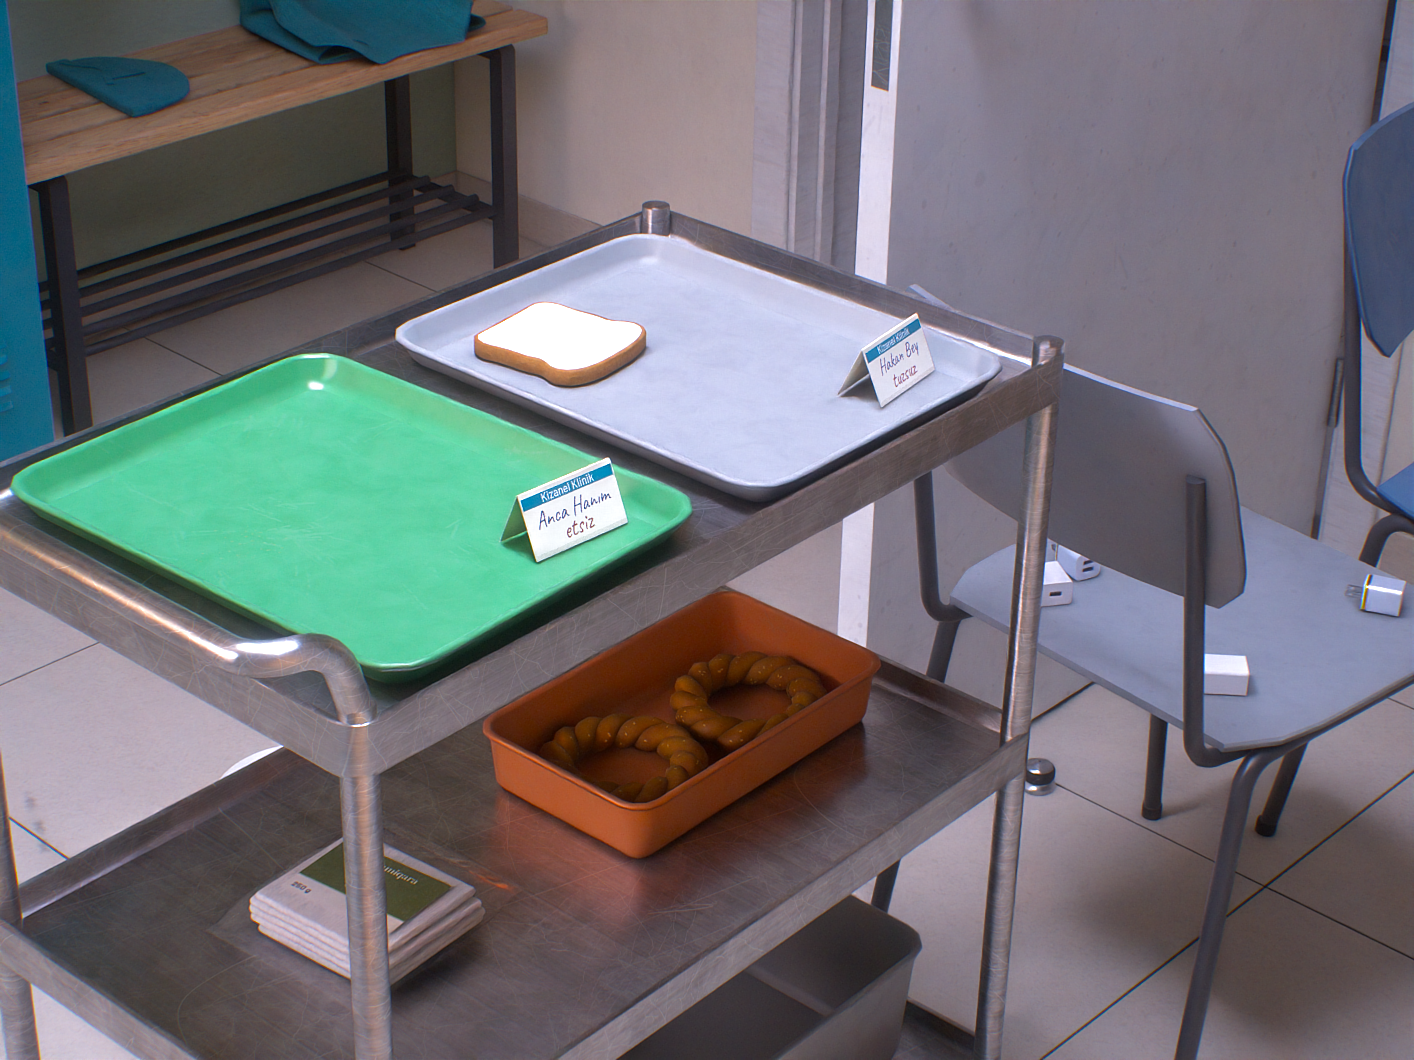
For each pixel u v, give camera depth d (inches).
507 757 84.66
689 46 163.03
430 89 178.21
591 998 76.59
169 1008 75.75
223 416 77.86
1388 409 136.33
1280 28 121.89
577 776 82.50
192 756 122.87
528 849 83.04
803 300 85.58
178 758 122.70
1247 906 114.45
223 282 157.37
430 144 179.94
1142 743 125.72
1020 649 86.41
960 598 101.56
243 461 75.69
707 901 80.85
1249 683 96.99
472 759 87.47
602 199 173.32
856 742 88.91
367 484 74.61
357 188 172.25
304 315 167.53
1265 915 113.91
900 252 105.68
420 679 65.63
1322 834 119.39
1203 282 124.62
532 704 86.65
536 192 177.65
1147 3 112.86
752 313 85.80
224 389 78.03
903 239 105.53
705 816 84.25
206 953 78.03
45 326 151.64
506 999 76.46
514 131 166.76
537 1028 75.34
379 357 82.33
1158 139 117.28
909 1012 97.58
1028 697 87.40
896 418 79.16
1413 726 127.61
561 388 80.47
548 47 171.94
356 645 66.85
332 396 79.60
